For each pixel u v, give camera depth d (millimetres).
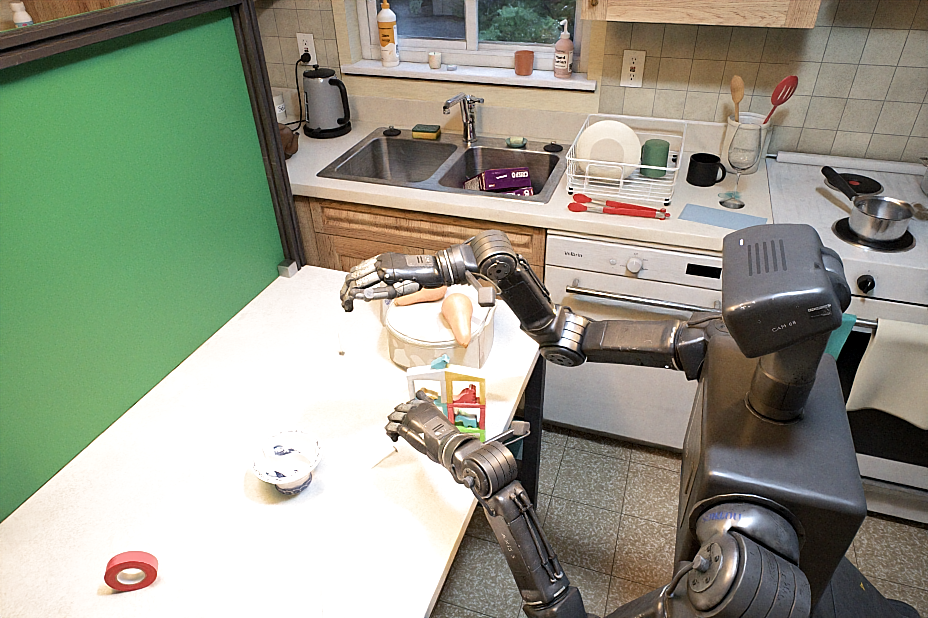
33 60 970
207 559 1029
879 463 1837
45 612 960
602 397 2091
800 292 613
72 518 1101
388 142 2341
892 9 1761
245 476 1169
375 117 2460
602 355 1137
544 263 1911
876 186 1862
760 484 689
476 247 977
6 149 993
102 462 1206
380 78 2385
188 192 1375
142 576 983
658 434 2102
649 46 2013
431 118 2385
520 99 2255
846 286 638
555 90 2197
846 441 736
